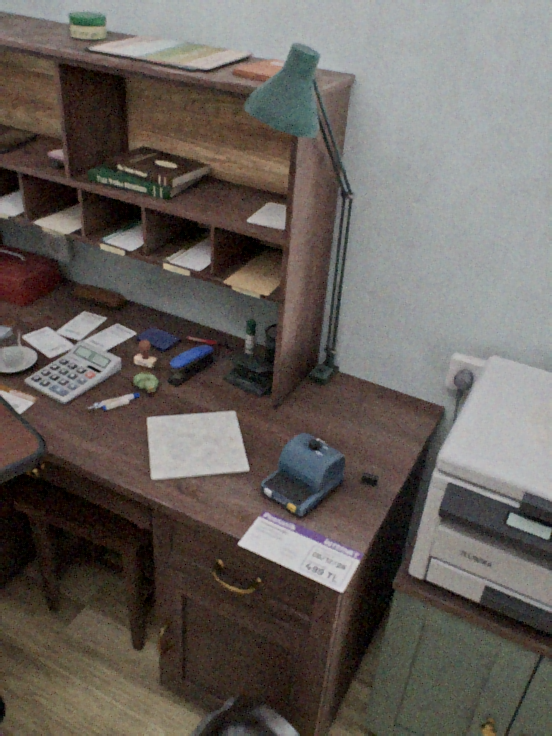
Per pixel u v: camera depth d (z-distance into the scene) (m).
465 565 1.330
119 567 1.994
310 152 1.353
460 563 1.333
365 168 1.517
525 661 1.361
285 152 1.566
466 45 1.310
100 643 1.941
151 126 1.700
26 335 1.831
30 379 1.650
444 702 1.546
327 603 1.307
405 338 1.673
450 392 1.686
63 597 2.057
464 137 1.390
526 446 1.270
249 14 1.477
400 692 1.590
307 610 1.358
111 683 1.847
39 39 1.488
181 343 1.851
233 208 1.530
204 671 1.654
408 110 1.416
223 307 1.892
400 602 1.449
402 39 1.357
